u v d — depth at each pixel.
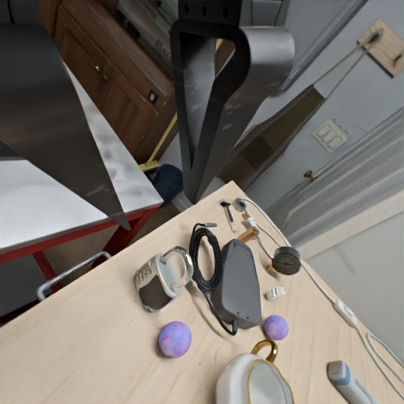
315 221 0.631
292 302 0.444
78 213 0.354
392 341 0.547
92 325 0.225
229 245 0.388
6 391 0.172
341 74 1.175
